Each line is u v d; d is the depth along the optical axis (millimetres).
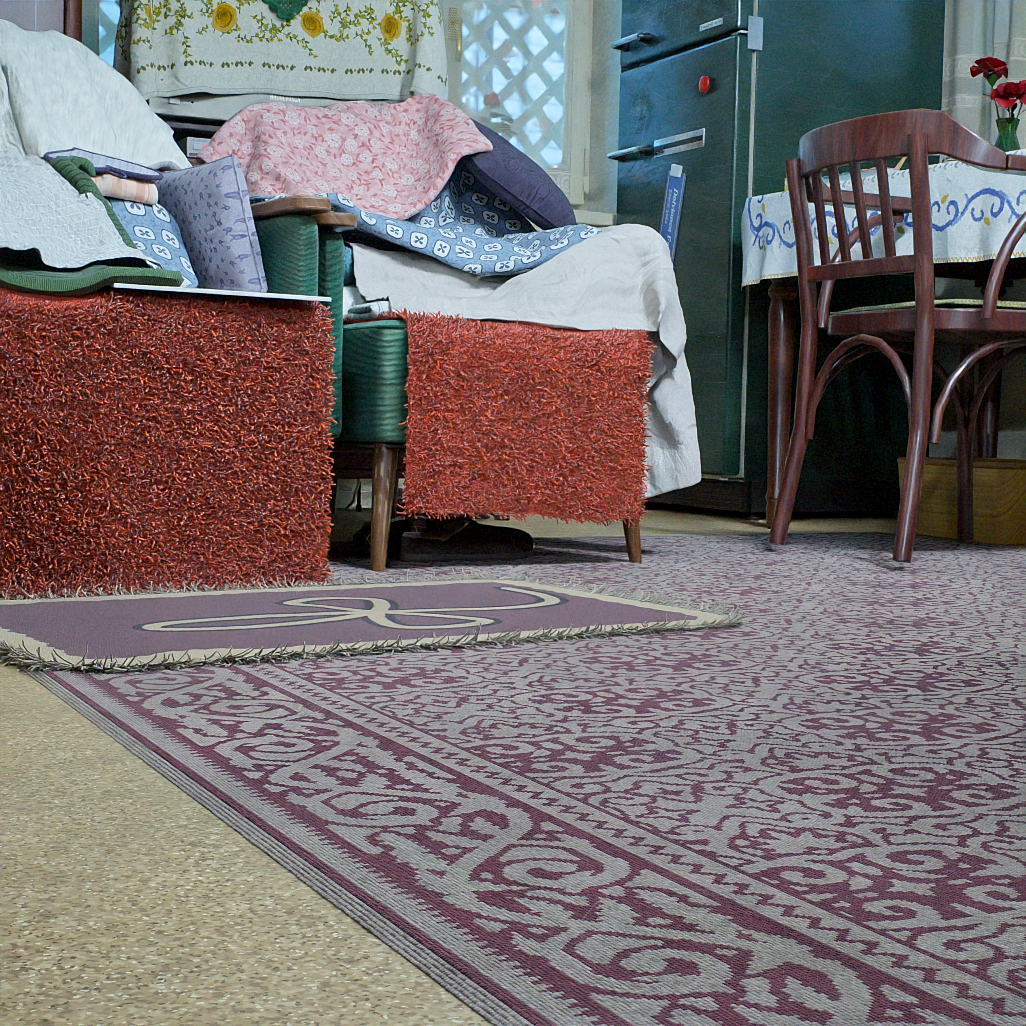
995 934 850
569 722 1404
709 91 4228
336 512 4214
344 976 784
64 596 2199
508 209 3395
